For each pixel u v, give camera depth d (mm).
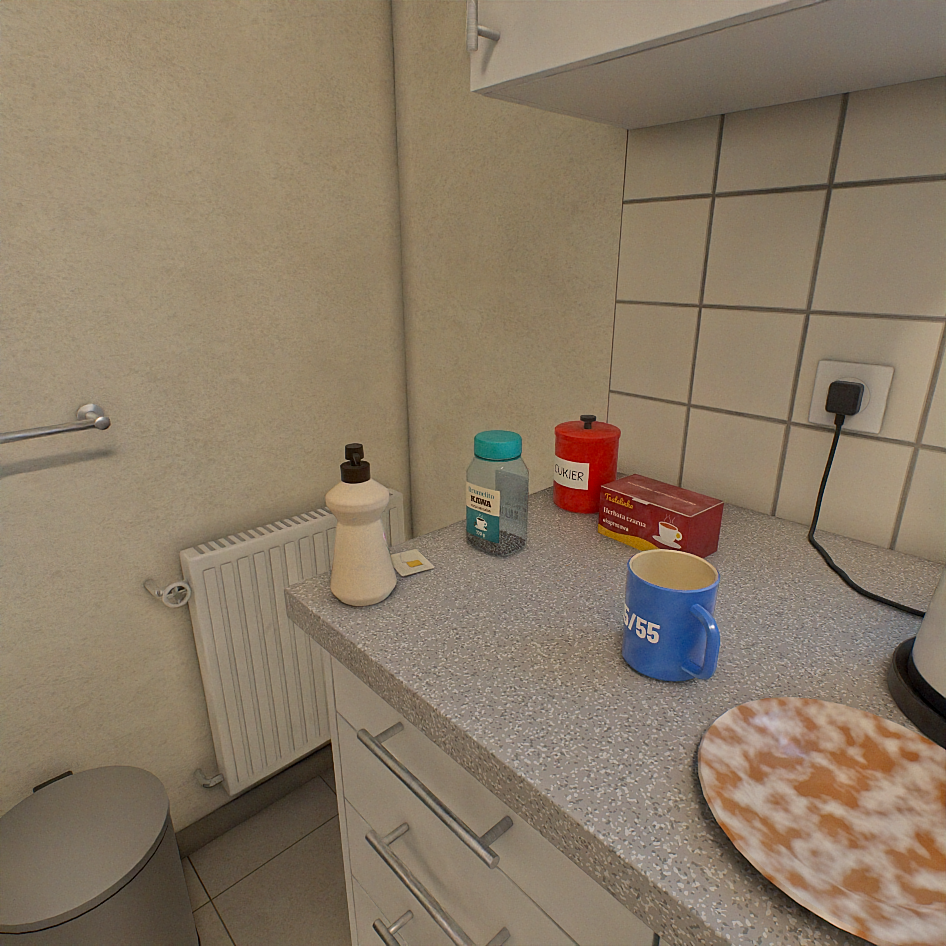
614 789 436
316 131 1184
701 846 393
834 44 551
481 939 632
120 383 1057
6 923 854
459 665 569
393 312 1406
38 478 1008
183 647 1253
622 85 679
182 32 996
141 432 1099
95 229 979
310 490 1369
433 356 1382
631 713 508
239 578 1215
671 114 819
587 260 1027
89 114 939
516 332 1182
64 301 974
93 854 939
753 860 363
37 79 888
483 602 673
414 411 1483
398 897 767
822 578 719
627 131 924
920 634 517
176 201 1049
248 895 1287
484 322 1239
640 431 1026
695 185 866
